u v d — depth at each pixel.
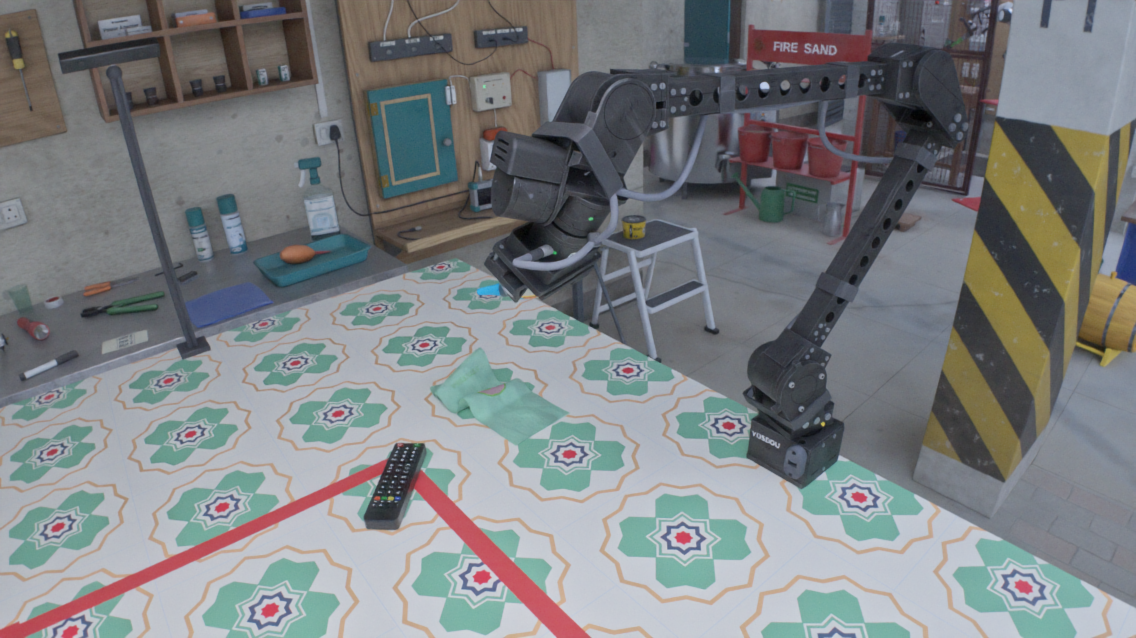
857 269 0.793
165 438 1.026
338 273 1.808
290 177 2.139
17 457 0.982
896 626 0.654
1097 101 1.359
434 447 0.984
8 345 1.511
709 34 6.439
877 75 0.684
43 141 1.643
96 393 1.160
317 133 2.110
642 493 0.872
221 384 1.173
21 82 1.546
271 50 1.956
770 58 4.139
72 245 1.778
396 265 1.837
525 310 1.388
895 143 5.789
